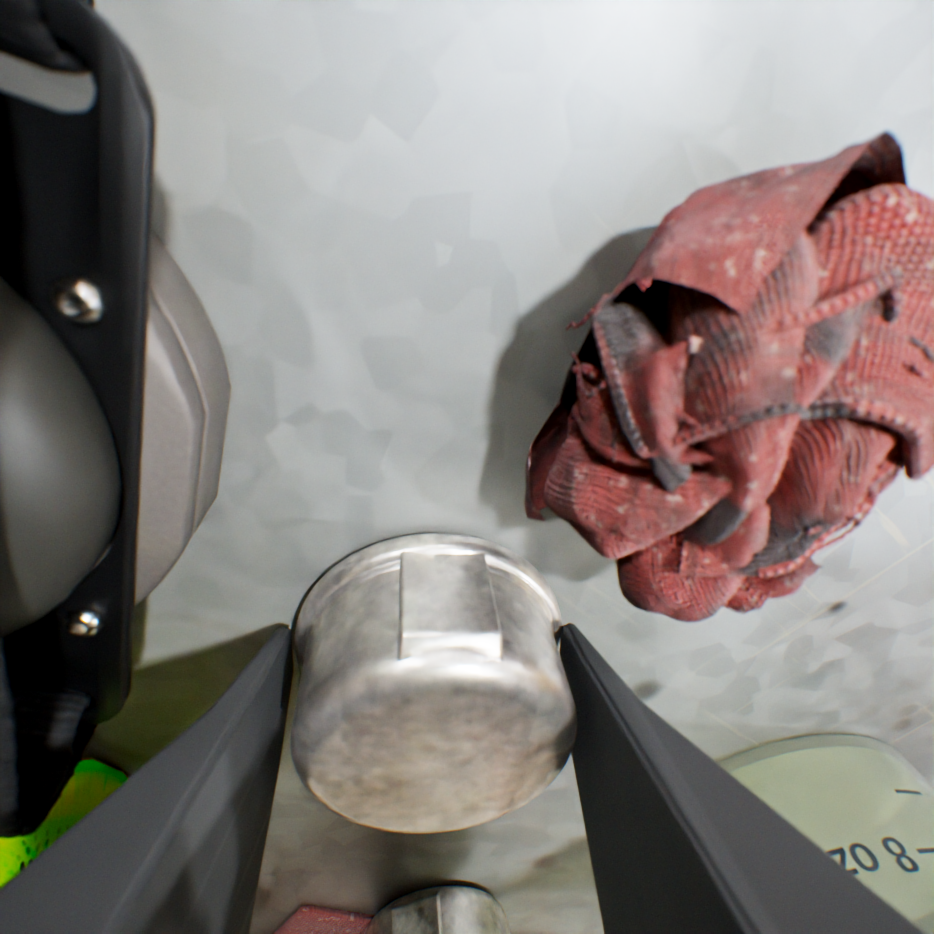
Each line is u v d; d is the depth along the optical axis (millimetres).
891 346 56
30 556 62
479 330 88
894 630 141
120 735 131
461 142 74
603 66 71
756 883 61
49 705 90
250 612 115
